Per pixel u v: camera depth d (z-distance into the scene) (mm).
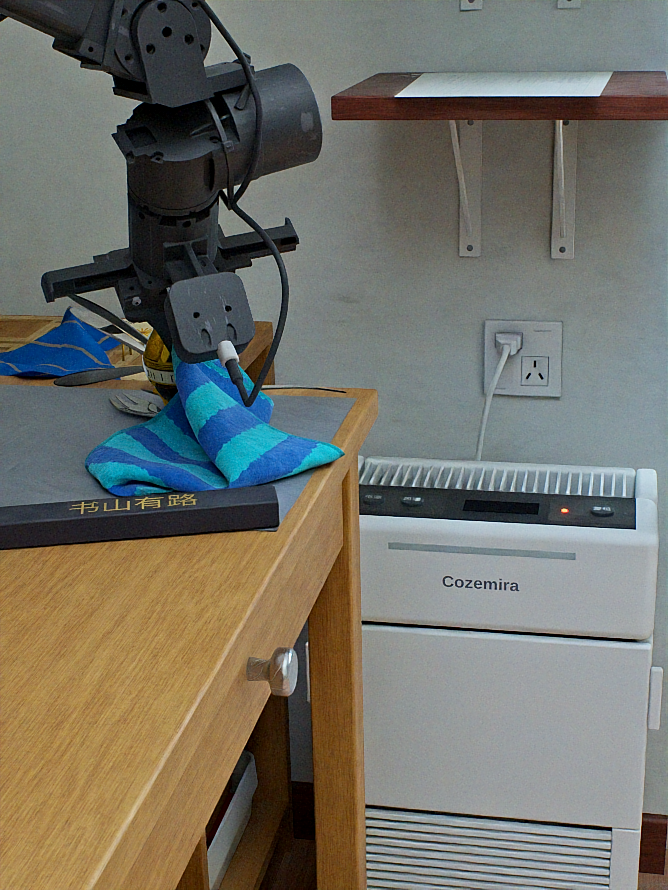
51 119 1570
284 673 837
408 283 1551
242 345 842
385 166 1512
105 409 1114
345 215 1539
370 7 1459
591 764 1418
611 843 1446
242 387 819
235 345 838
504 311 1539
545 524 1355
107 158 1572
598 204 1480
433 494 1436
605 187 1472
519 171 1485
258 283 1586
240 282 846
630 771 1412
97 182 1584
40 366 1363
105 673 705
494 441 1592
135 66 783
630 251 1489
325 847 1251
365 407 1106
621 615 1356
